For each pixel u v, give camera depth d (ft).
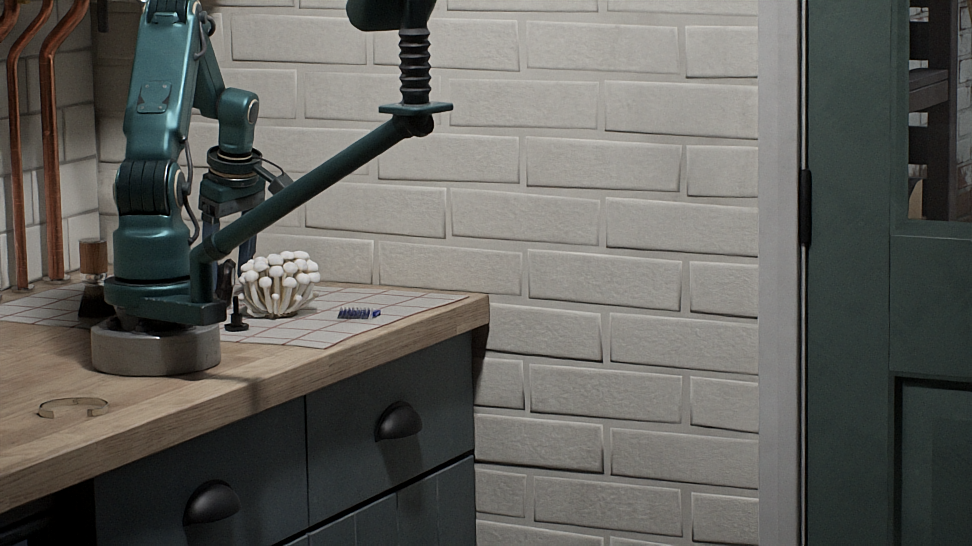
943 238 10.257
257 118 11.666
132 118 9.824
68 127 11.865
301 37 11.480
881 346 10.449
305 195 9.218
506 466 11.355
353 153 9.065
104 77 12.012
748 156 10.585
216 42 11.695
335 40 11.402
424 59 8.879
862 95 10.317
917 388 10.448
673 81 10.694
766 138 10.480
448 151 11.228
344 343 10.234
